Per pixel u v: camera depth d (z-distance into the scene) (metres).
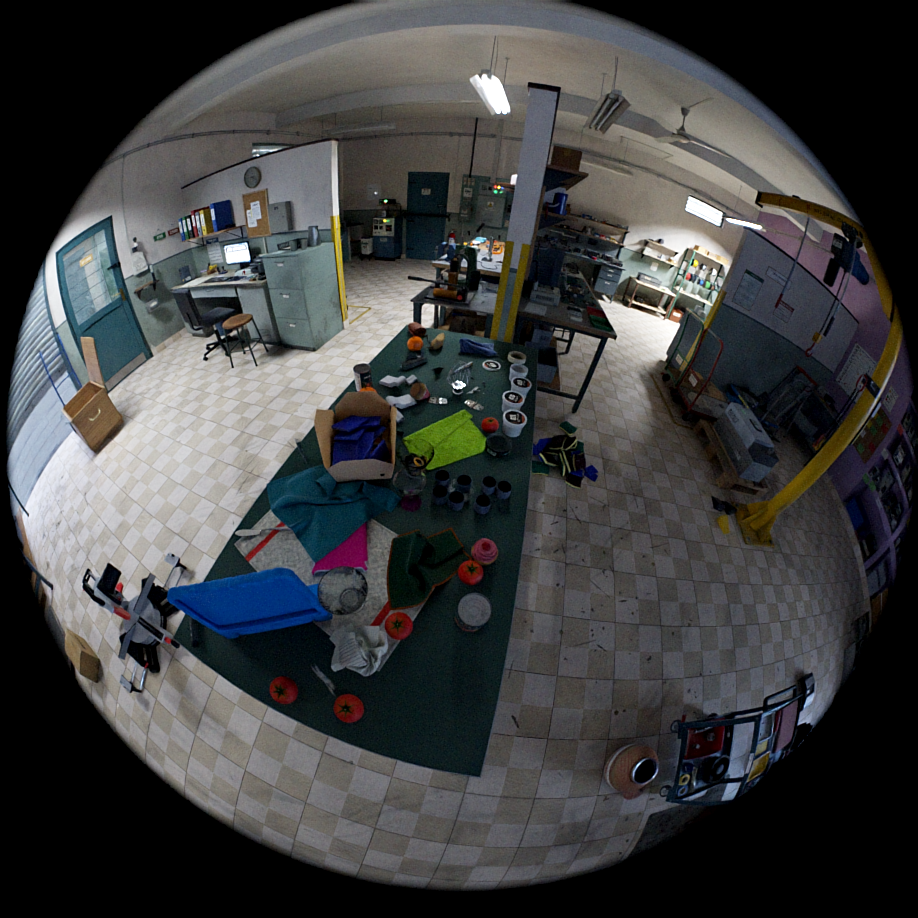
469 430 1.011
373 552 0.670
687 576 1.442
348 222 5.629
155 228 1.925
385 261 5.940
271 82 1.375
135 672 0.642
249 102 1.714
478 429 1.019
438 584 0.617
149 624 0.815
